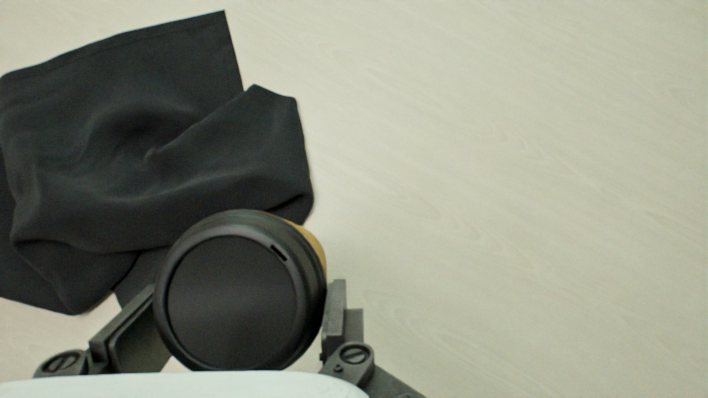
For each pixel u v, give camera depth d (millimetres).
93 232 282
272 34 335
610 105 321
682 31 328
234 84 329
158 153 304
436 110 324
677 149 316
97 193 282
